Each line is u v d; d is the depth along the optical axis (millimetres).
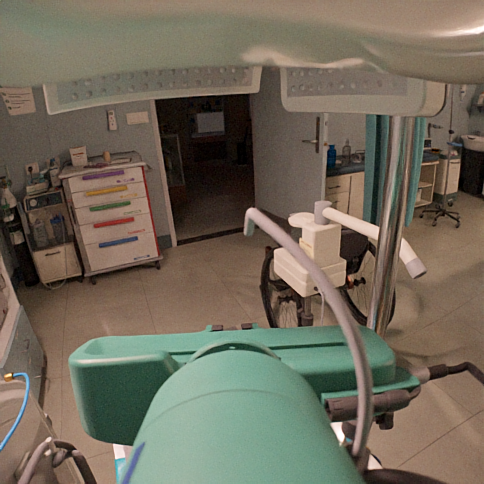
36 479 598
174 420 88
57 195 2439
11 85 64
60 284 2672
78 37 52
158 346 202
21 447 556
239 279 2589
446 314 2000
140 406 158
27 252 2573
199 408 90
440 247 2910
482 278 2343
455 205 4015
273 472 61
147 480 63
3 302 1437
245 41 72
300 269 992
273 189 3149
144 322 2139
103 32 52
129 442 159
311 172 2599
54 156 2534
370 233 763
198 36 64
